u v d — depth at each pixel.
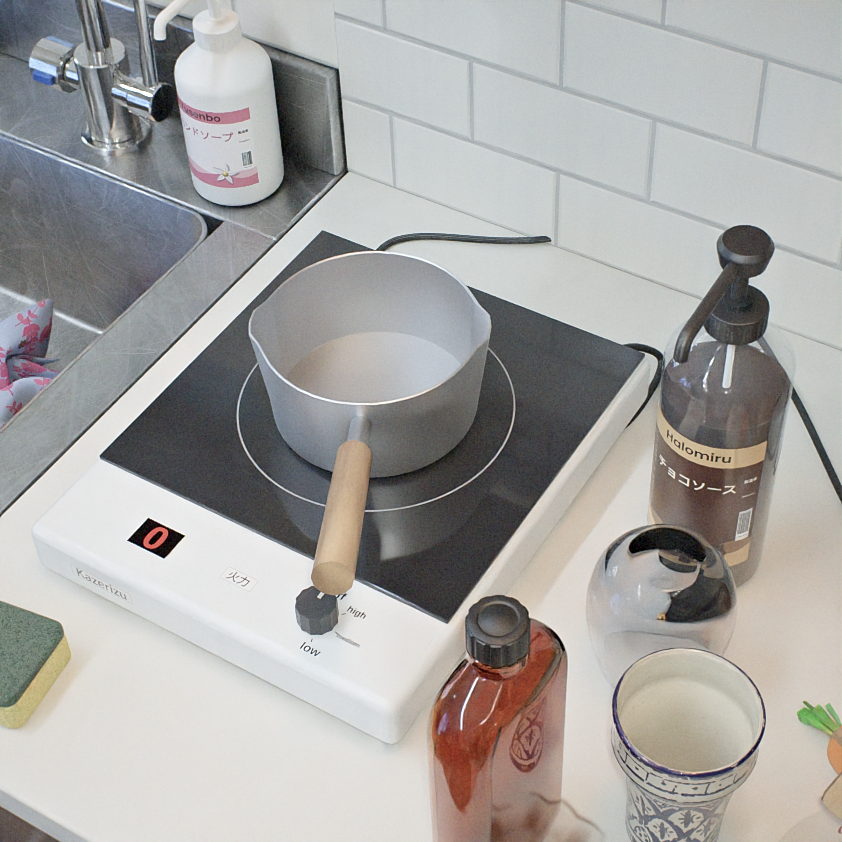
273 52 1.341
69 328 1.567
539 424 1.114
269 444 1.110
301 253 1.242
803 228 1.172
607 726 1.013
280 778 0.997
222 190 1.351
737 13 1.087
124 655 1.062
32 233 1.518
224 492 1.082
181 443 1.113
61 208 1.466
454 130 1.295
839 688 1.026
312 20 1.301
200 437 1.116
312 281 1.125
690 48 1.124
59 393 1.227
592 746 1.004
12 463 1.180
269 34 1.337
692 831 0.915
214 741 1.016
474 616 0.809
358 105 1.335
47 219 1.490
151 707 1.035
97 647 1.068
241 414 1.130
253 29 1.344
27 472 1.174
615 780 0.988
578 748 1.004
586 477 1.126
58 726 1.028
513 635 0.801
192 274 1.312
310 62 1.330
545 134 1.246
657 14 1.121
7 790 0.999
